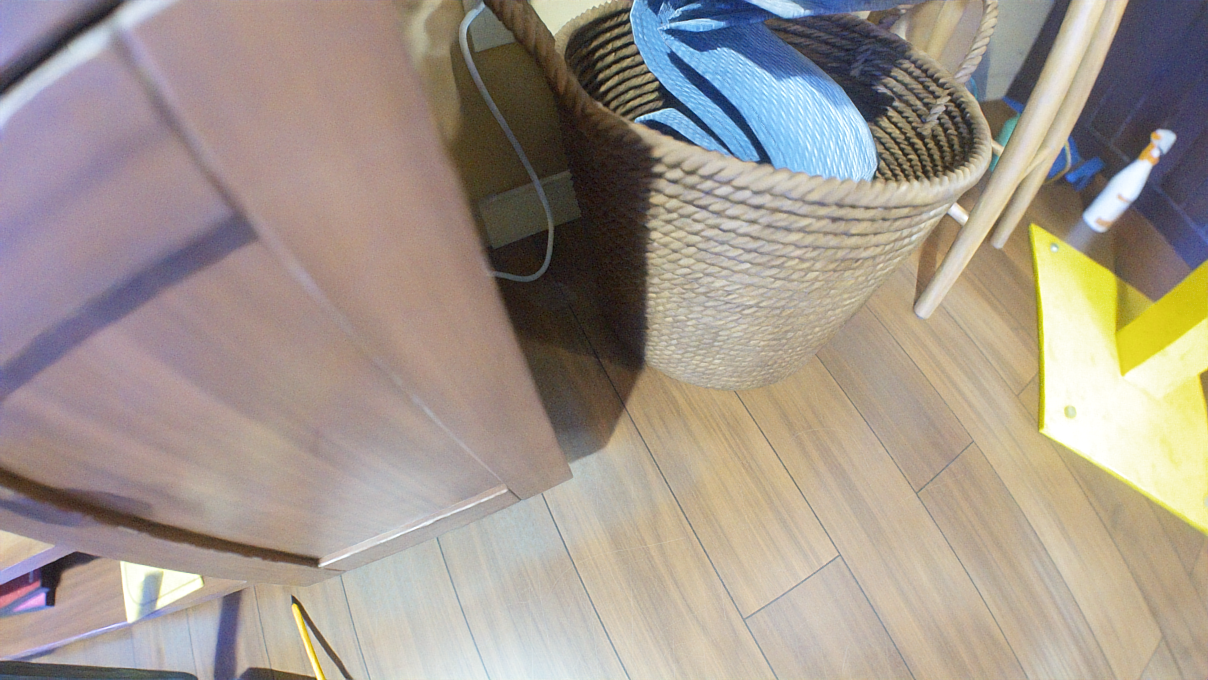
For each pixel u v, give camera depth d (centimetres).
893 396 49.3
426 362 15.4
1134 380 44.8
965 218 44.2
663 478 45.8
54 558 15.6
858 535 40.9
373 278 11.3
